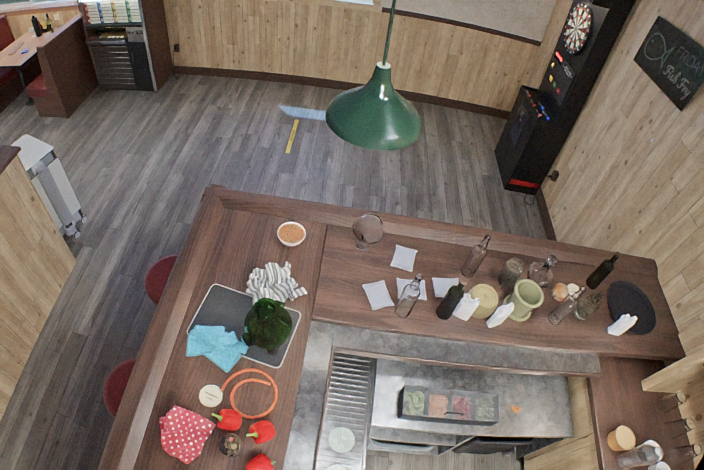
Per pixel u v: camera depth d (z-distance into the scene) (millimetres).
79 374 2630
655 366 1754
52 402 2474
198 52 4945
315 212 2187
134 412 1481
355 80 4892
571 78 2936
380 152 4235
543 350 1728
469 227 2137
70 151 4187
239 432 1484
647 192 2149
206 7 4449
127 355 2755
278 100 4813
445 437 2026
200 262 1983
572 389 1903
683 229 1801
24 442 2261
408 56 4498
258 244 2075
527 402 1831
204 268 1973
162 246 3388
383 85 1162
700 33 1720
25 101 4918
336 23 4364
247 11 4424
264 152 4182
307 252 2050
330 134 4404
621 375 1737
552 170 3600
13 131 4470
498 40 4064
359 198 3795
